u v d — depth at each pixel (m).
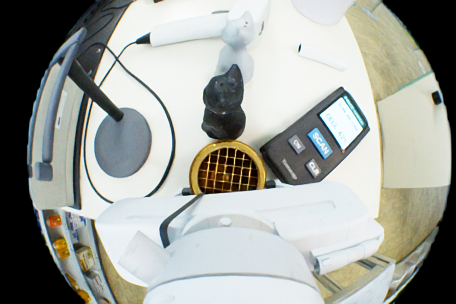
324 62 0.272
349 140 0.244
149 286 0.058
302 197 0.147
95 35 0.239
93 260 0.902
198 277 0.054
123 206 0.146
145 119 0.240
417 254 1.085
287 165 0.234
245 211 0.109
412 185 0.947
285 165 0.233
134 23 0.258
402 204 1.334
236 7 0.209
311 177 0.235
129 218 0.131
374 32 1.516
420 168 0.867
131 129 0.231
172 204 0.151
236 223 0.108
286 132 0.238
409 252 1.322
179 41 0.244
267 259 0.062
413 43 1.805
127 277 0.107
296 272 0.060
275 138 0.238
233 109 0.156
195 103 0.256
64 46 0.065
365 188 0.270
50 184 0.148
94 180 0.232
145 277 0.058
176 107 0.253
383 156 1.331
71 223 0.754
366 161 0.274
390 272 0.315
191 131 0.252
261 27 0.231
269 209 0.136
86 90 0.139
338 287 0.655
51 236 0.606
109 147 0.225
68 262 0.612
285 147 0.235
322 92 0.276
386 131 1.282
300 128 0.239
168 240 0.096
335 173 0.266
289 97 0.269
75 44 0.070
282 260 0.064
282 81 0.270
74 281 0.570
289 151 0.235
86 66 0.233
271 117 0.264
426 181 0.783
